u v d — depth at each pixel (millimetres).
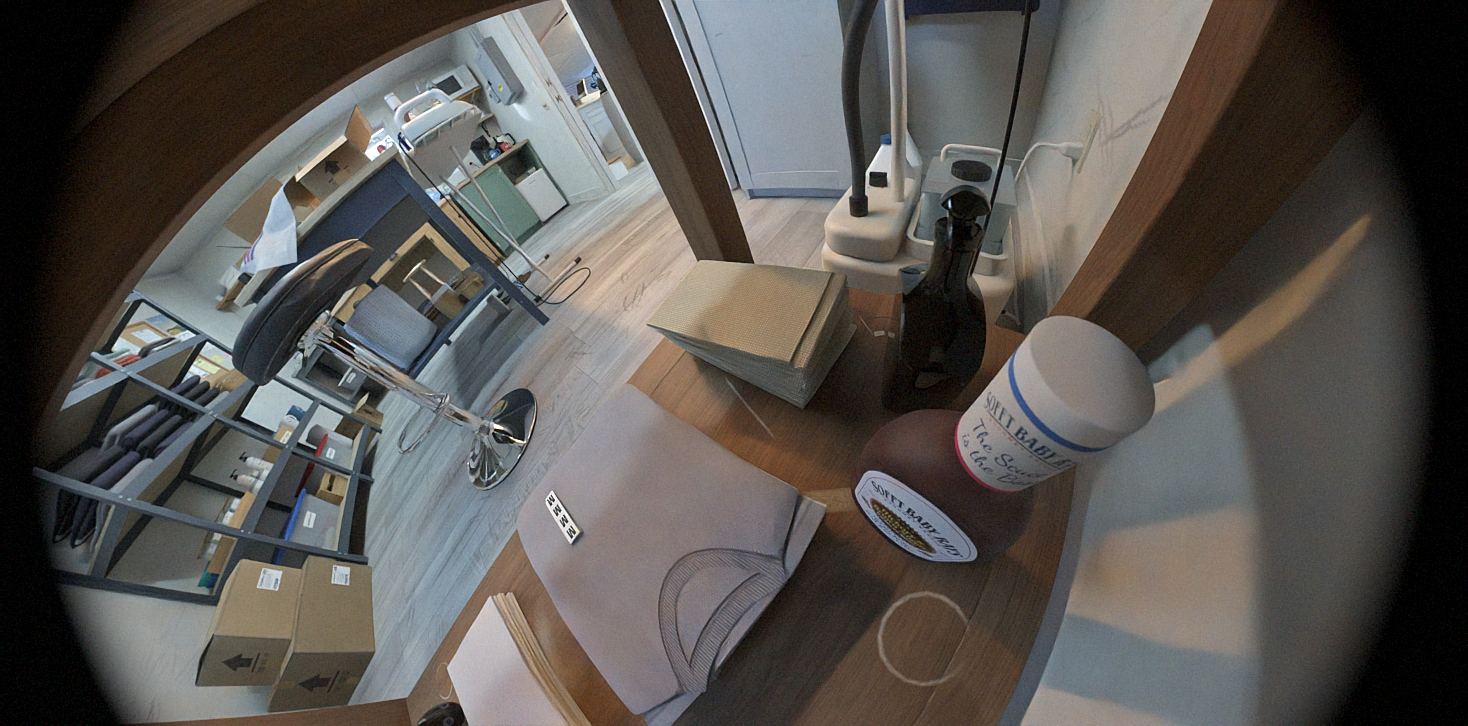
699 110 291
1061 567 165
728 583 200
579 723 168
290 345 281
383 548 727
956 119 704
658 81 236
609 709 185
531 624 256
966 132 717
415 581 585
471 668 202
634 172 2669
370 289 1589
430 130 562
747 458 312
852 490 231
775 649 194
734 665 193
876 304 374
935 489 111
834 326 294
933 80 644
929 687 137
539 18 1845
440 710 161
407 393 545
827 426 303
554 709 168
